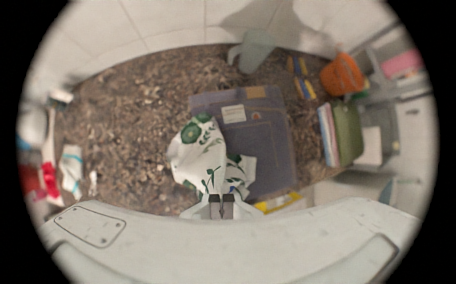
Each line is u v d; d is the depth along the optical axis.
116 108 0.309
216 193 0.110
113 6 0.115
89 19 0.105
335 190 0.996
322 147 0.398
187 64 0.344
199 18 0.246
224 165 0.140
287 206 0.480
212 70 0.354
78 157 0.264
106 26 0.156
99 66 0.278
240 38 0.351
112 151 0.303
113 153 0.304
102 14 0.117
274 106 0.337
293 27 0.287
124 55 0.292
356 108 0.352
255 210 0.074
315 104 0.401
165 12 0.198
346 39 0.278
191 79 0.345
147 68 0.327
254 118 0.325
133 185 0.310
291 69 0.388
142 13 0.175
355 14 0.149
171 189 0.326
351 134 0.343
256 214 0.069
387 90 0.225
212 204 0.088
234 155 0.303
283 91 0.383
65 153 0.254
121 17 0.156
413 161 0.377
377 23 0.129
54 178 0.236
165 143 0.329
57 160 0.249
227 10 0.230
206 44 0.355
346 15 0.170
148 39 0.270
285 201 1.335
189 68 0.345
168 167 0.328
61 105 0.227
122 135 0.311
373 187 0.602
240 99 0.317
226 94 0.316
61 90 0.183
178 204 0.327
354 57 0.376
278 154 0.333
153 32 0.251
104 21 0.138
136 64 0.321
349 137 0.339
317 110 0.390
